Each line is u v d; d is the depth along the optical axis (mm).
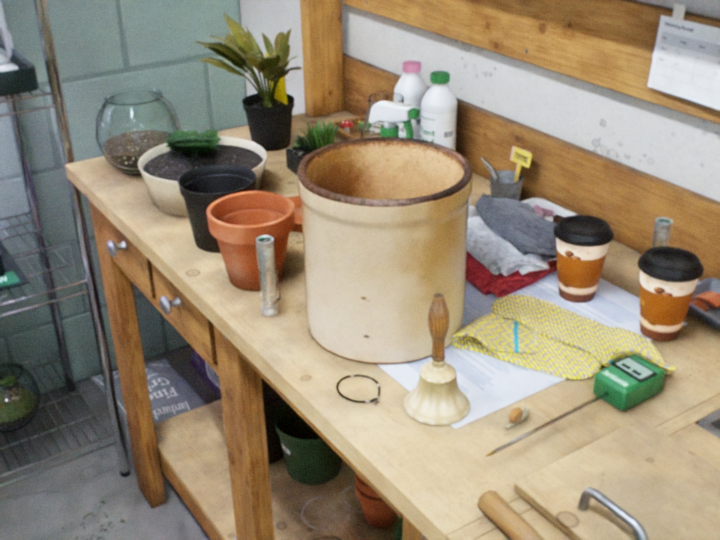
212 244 1494
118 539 2135
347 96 2117
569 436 1073
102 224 1866
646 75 1373
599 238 1281
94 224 1921
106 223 1822
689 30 1284
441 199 1111
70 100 2353
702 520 928
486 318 1272
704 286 1355
